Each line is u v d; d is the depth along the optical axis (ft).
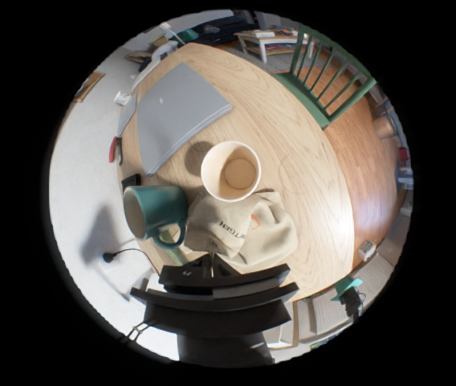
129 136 0.874
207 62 0.546
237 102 0.522
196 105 0.512
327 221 0.435
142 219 0.513
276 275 0.178
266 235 0.487
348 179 2.102
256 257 0.444
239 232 0.441
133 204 0.475
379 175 1.448
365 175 1.804
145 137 0.654
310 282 0.457
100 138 0.754
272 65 2.278
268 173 0.513
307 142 0.444
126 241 0.849
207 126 0.582
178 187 0.640
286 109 0.453
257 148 0.518
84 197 0.460
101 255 0.426
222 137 0.562
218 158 0.445
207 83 0.484
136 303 0.411
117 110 1.056
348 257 0.368
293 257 0.496
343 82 1.290
